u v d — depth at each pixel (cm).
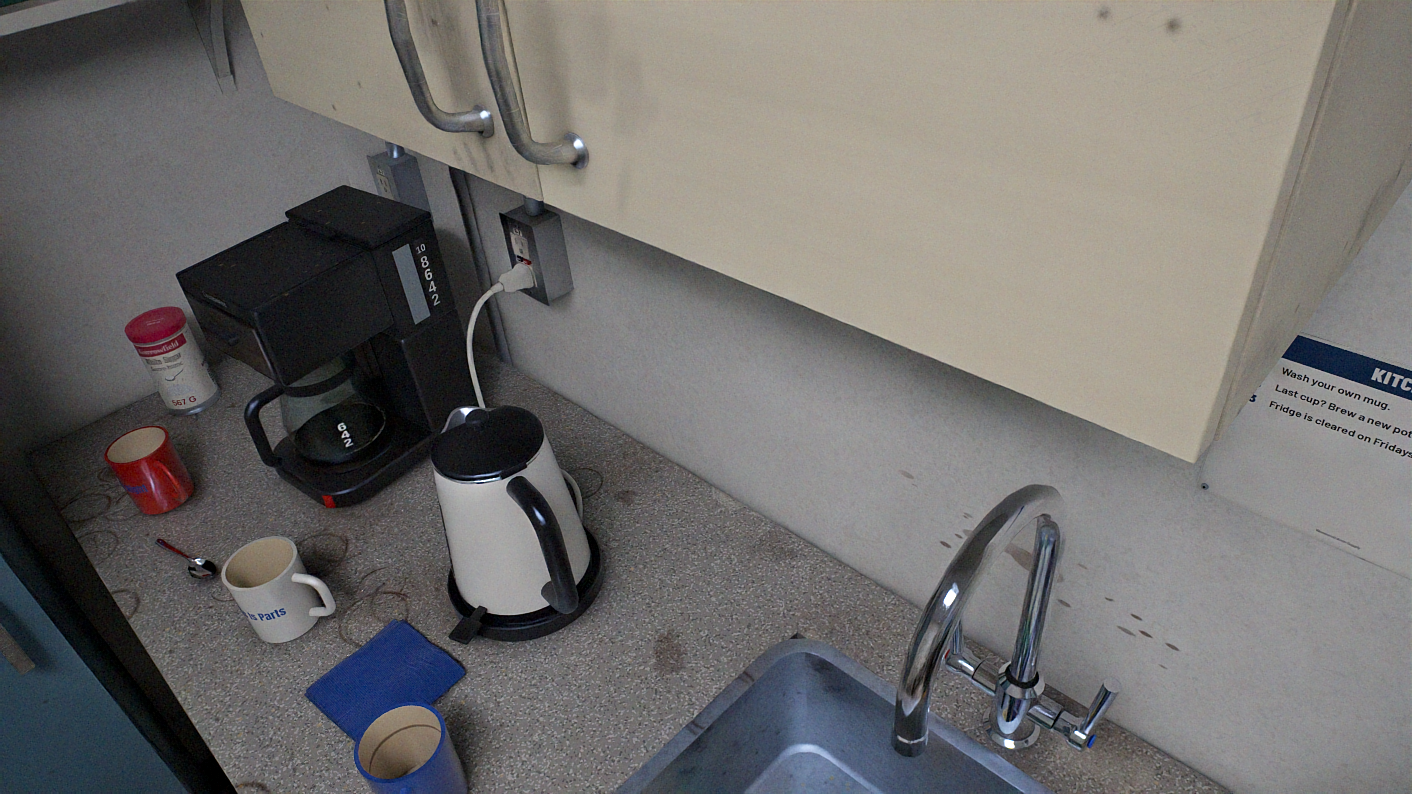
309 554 114.4
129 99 130.9
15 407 135.1
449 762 81.8
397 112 65.4
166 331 133.6
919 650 58.9
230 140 143.3
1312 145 27.7
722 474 119.0
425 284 117.3
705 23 40.3
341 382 116.8
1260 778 79.4
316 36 68.8
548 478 95.3
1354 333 56.4
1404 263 52.6
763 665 95.2
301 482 120.9
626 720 91.6
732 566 106.9
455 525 94.7
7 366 132.3
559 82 50.0
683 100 43.7
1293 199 28.8
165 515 122.8
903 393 88.0
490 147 58.6
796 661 97.1
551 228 115.9
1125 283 32.2
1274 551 67.8
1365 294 54.9
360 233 110.9
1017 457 81.6
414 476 124.9
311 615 103.4
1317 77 25.4
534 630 99.8
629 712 92.3
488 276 136.9
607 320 120.6
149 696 169.2
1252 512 67.4
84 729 111.6
